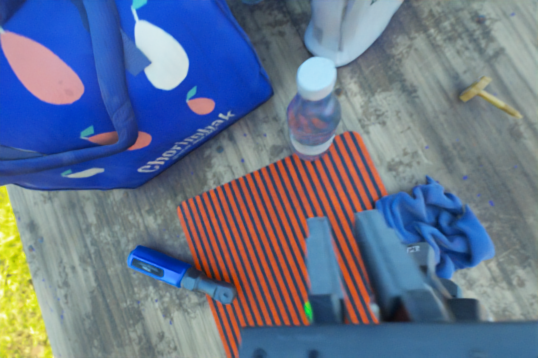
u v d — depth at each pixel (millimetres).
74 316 438
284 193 366
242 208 379
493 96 297
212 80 254
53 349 444
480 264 310
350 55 341
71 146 226
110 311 422
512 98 311
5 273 1228
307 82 163
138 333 408
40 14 148
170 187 410
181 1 173
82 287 437
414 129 334
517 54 313
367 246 100
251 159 382
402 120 338
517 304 299
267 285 365
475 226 278
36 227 467
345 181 348
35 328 1162
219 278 381
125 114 210
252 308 368
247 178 380
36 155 211
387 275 80
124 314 416
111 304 423
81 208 447
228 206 384
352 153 348
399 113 339
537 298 295
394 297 75
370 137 346
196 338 386
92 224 440
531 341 52
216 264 384
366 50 353
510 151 309
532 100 307
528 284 298
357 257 340
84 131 213
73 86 179
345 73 358
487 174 313
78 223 446
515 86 311
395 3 306
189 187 402
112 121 206
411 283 75
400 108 339
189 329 389
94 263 434
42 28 153
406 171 333
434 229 296
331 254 93
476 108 319
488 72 319
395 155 337
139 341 407
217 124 341
